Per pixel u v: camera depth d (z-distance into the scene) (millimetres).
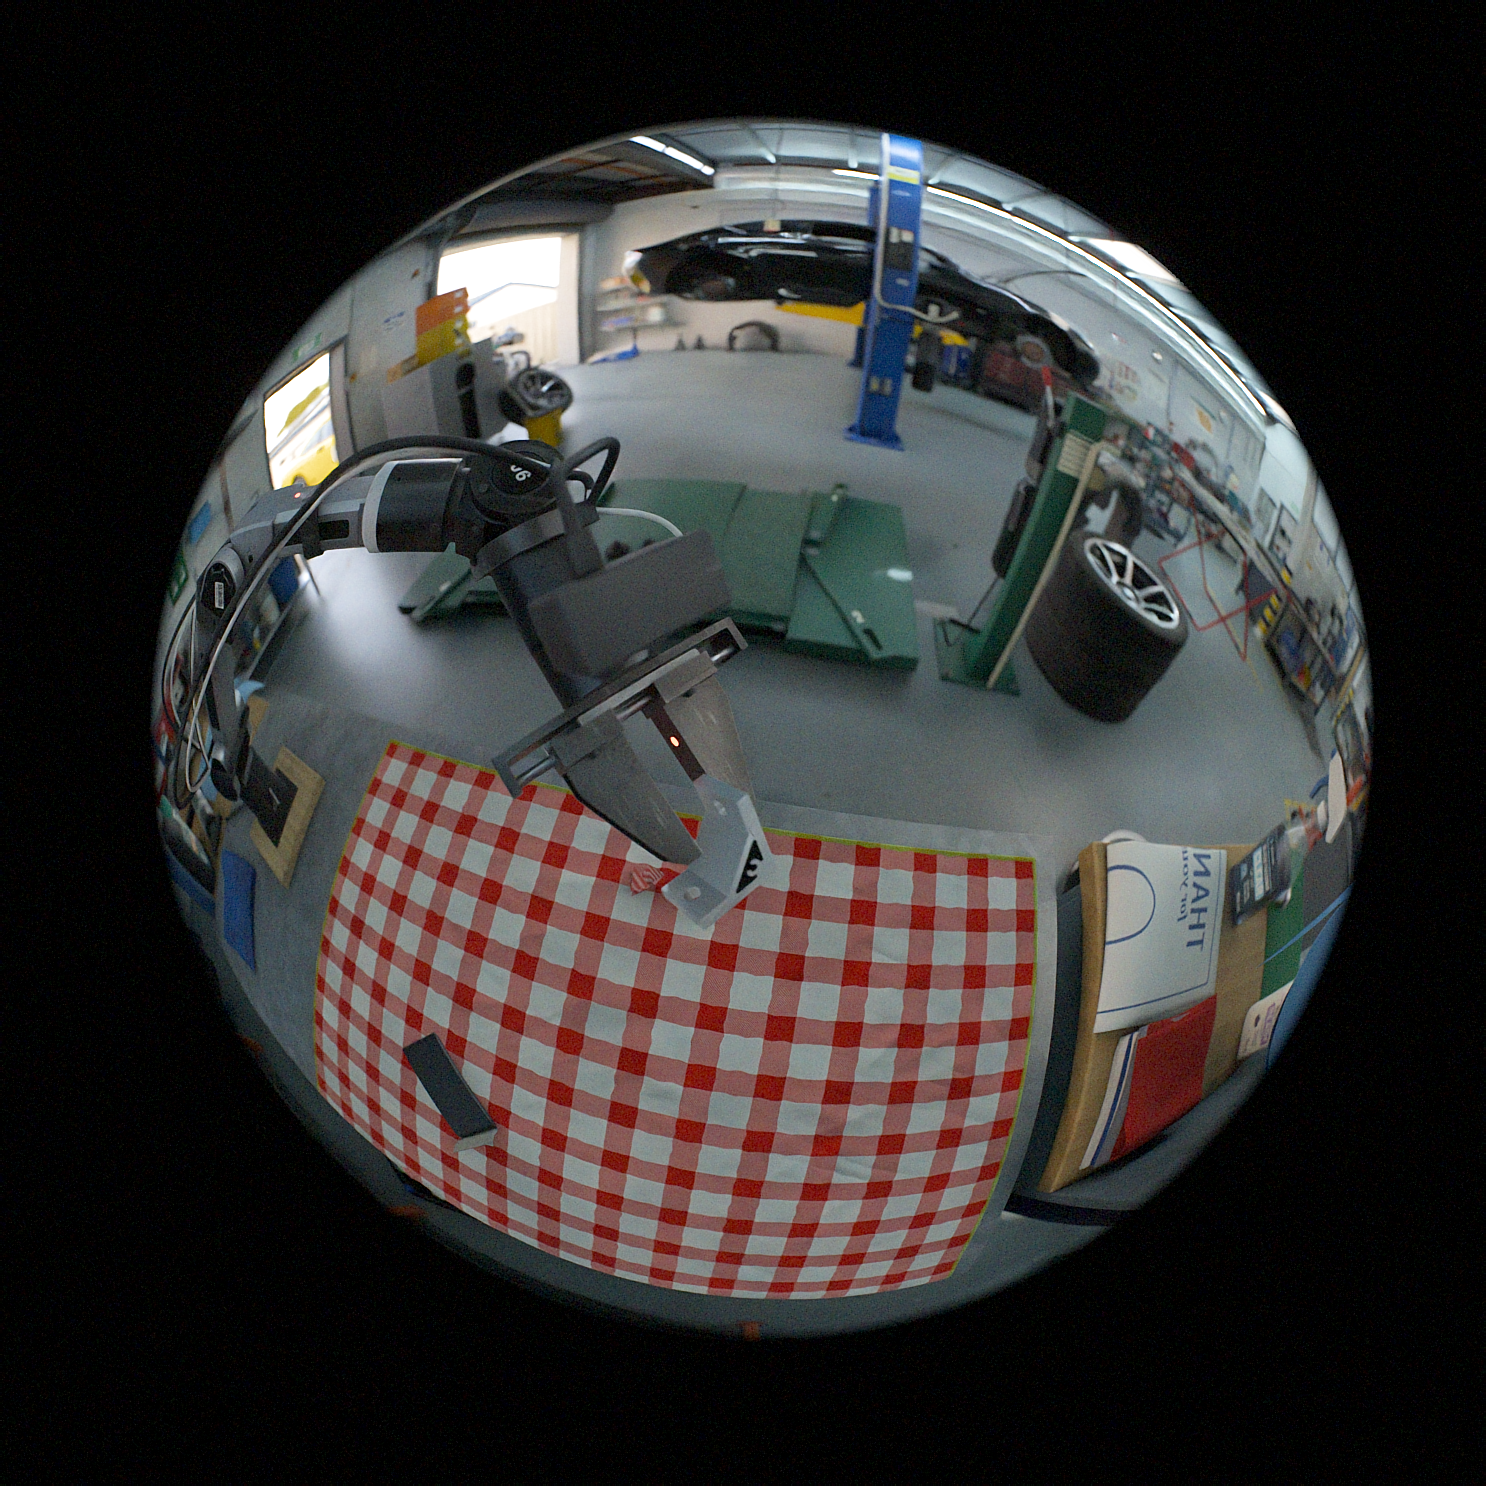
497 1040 264
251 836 285
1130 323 2712
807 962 325
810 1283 126
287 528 124
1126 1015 263
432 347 1786
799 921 344
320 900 292
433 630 1774
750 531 1968
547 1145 214
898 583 1857
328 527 158
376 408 2132
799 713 1586
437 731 1475
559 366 5285
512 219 1387
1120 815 1394
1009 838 387
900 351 2409
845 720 1579
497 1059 254
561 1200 177
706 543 176
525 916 329
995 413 4406
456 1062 242
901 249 1604
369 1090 183
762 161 1913
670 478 2523
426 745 412
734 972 319
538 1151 208
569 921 331
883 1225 178
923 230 2955
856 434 3075
